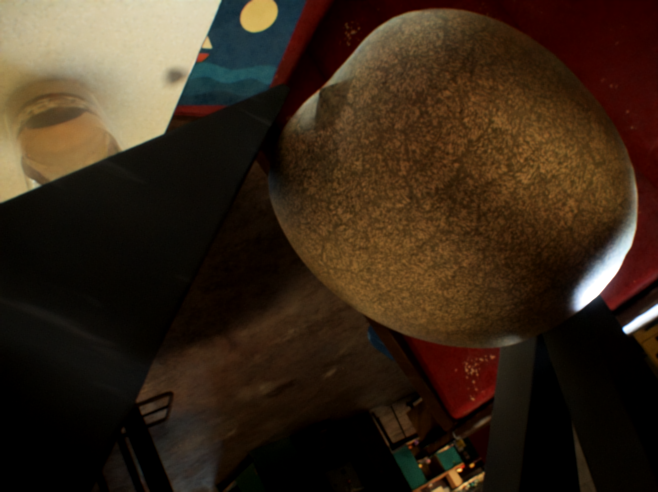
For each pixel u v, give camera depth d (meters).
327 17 0.923
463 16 0.072
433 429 7.080
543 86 0.070
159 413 3.304
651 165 0.633
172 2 0.404
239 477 5.353
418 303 0.080
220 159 0.072
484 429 3.565
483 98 0.067
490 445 0.107
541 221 0.072
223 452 4.784
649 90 0.618
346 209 0.074
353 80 0.072
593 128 0.074
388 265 0.076
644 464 0.079
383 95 0.069
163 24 0.415
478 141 0.067
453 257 0.073
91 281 0.052
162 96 0.467
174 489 4.993
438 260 0.073
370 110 0.069
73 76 0.413
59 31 0.381
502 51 0.069
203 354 2.928
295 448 5.473
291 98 1.002
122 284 0.053
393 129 0.068
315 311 3.210
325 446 5.770
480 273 0.074
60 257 0.051
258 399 4.044
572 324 0.098
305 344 3.582
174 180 0.065
